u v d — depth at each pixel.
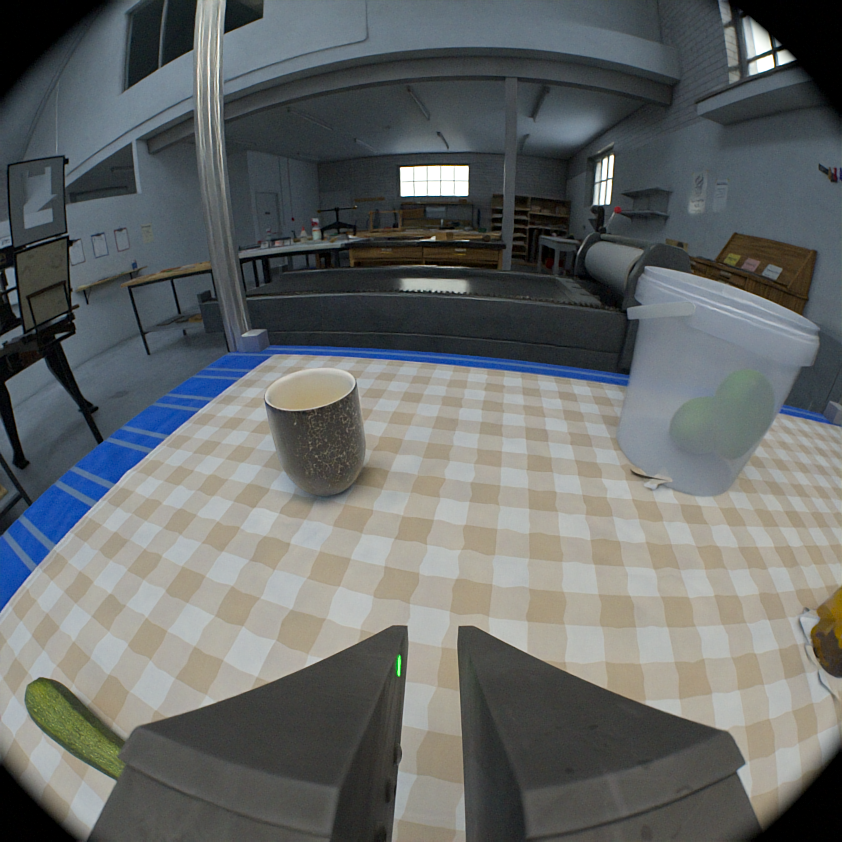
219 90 0.362
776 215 1.231
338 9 2.144
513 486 0.309
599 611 0.200
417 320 0.705
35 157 3.241
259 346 0.617
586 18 1.786
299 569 0.237
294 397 0.295
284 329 0.777
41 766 0.066
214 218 0.481
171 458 0.346
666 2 1.170
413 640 0.193
